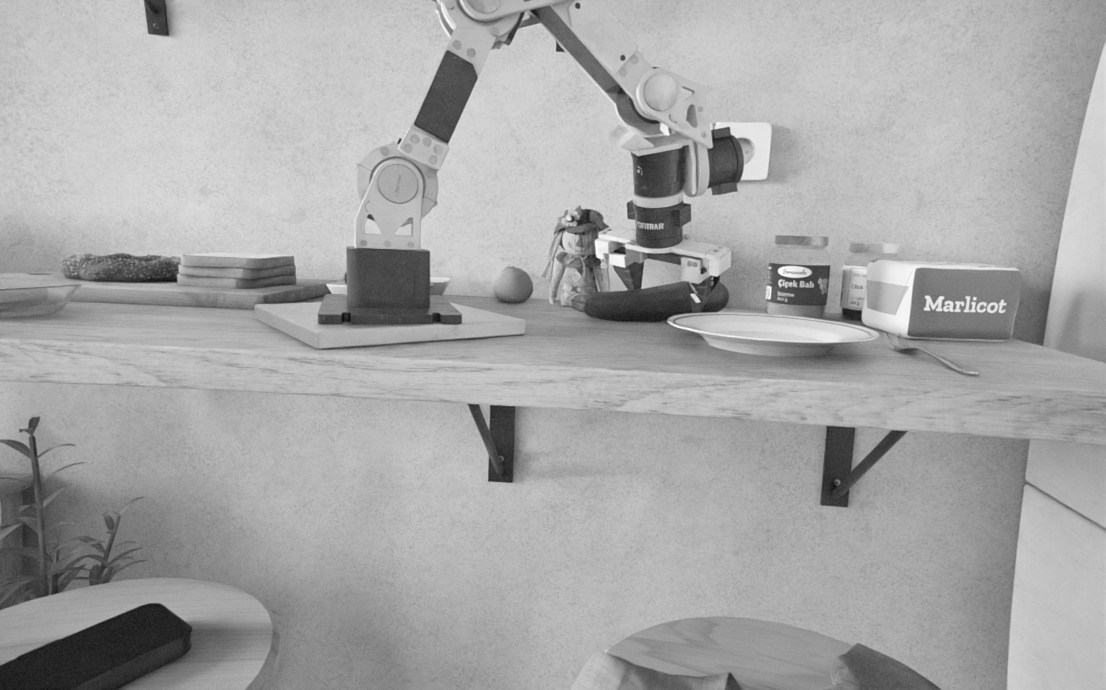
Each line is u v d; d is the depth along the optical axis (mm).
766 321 769
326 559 1165
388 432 1125
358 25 1036
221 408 1141
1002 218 1005
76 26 1069
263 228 1092
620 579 1130
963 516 1071
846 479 1003
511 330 697
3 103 1094
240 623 660
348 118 1057
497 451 1105
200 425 1148
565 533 1126
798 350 633
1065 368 642
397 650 1179
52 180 1106
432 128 678
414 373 565
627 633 1142
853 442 1058
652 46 1007
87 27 1068
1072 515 900
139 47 1066
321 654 1191
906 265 793
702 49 1003
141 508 1177
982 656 1100
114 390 1150
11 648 640
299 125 1064
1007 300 774
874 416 541
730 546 1107
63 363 587
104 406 1155
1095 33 966
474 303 976
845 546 1092
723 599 1121
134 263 891
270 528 1165
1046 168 992
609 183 1040
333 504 1150
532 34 1018
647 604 1132
